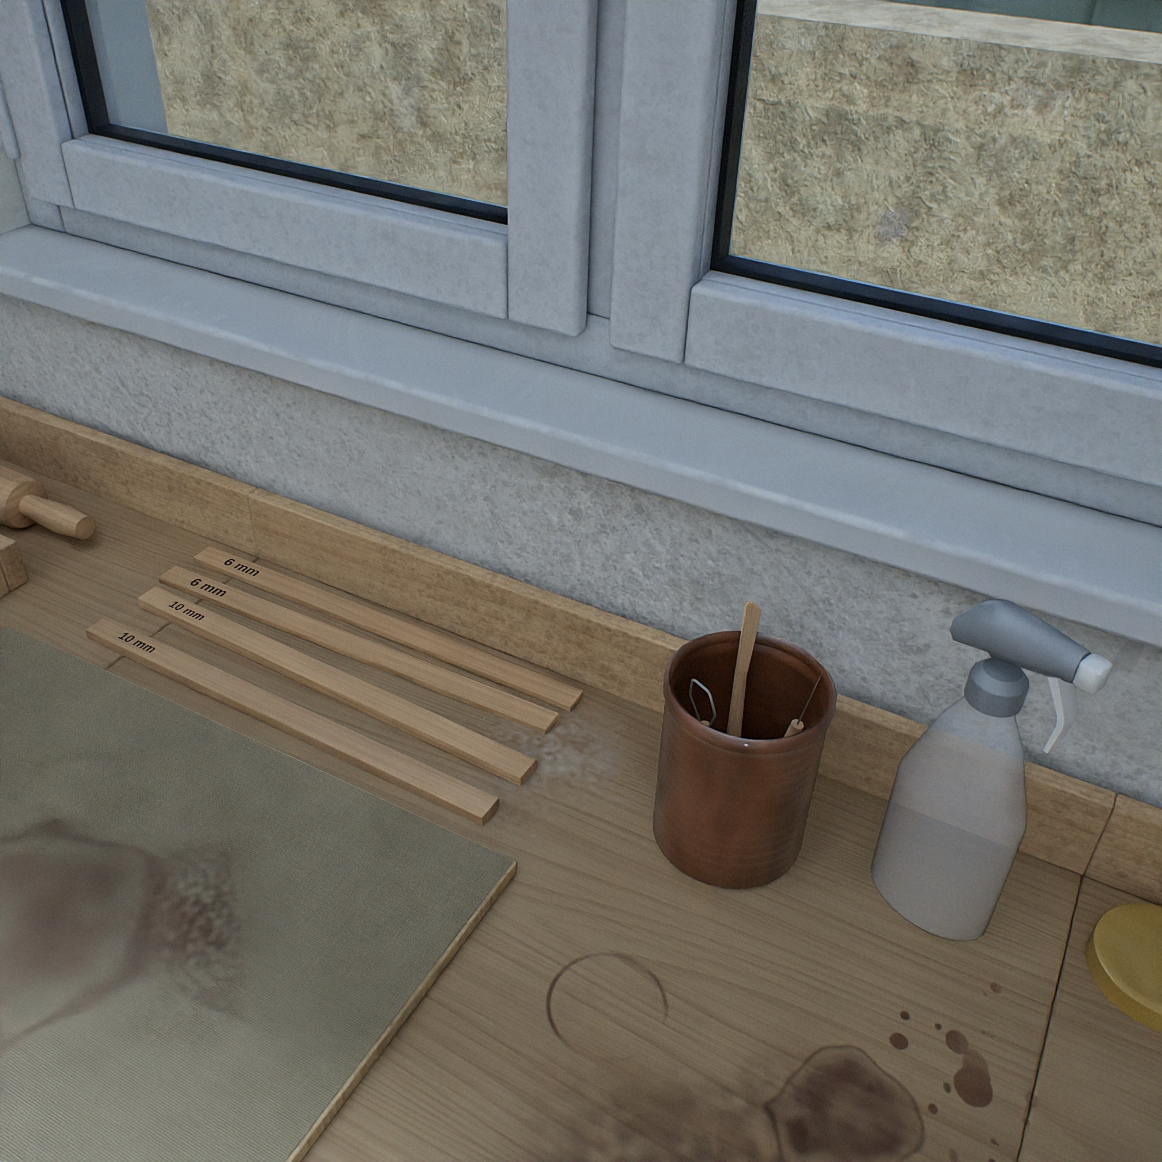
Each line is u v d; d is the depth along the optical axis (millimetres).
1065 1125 637
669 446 804
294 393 957
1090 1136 632
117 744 838
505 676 922
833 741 827
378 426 929
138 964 688
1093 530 731
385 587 987
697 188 747
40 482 1152
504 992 695
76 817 780
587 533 877
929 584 752
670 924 738
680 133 732
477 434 856
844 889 765
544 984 700
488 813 802
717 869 750
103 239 1087
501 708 891
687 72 709
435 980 700
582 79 747
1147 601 671
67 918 713
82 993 671
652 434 817
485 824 803
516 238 833
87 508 1116
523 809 815
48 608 987
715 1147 621
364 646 948
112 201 1022
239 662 936
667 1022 681
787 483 767
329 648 951
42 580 1019
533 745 868
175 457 1084
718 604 850
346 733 858
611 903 751
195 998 671
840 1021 685
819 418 813
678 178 748
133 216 1019
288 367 918
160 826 776
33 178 1058
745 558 815
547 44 745
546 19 736
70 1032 651
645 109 735
